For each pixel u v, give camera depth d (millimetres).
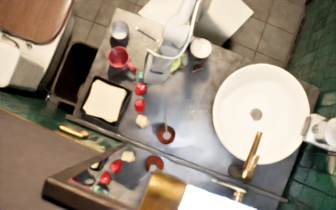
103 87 1493
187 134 1543
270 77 1497
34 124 939
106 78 1548
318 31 1909
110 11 2329
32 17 1855
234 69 1559
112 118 1488
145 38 1558
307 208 1277
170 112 1546
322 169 1283
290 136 1484
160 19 2319
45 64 1895
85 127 1457
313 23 2049
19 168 465
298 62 2084
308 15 2212
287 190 1532
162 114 1545
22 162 503
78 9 2326
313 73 1764
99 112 1488
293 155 1547
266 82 1515
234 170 1426
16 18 1853
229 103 1516
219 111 1482
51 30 1857
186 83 1553
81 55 2100
